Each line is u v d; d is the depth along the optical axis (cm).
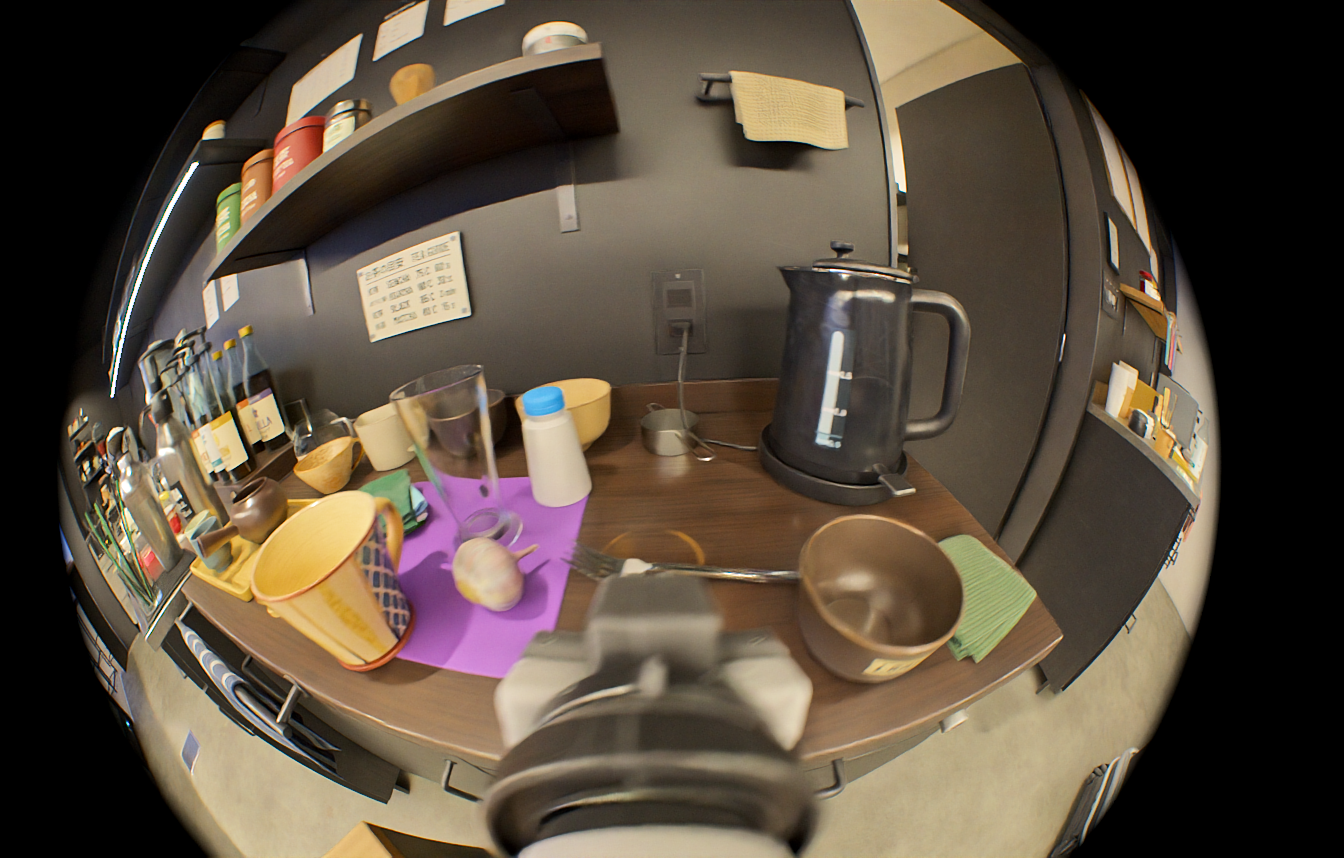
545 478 32.5
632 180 36.8
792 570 24.5
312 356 48.3
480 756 13.9
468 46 22.2
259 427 43.8
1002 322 70.4
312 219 28.5
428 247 39.7
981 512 91.0
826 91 22.9
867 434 27.6
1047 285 45.3
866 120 27.5
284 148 14.6
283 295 41.1
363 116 17.8
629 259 42.5
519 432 51.6
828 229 38.1
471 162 33.8
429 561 27.7
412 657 19.0
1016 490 73.7
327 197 25.0
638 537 29.6
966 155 53.8
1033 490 66.9
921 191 88.1
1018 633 13.7
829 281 24.7
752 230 39.5
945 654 15.2
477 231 39.9
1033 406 63.0
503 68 15.7
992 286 70.3
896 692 14.4
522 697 7.3
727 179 36.0
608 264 42.9
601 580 25.1
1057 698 39.9
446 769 24.5
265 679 31.4
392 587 19.1
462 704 16.6
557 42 15.3
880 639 17.2
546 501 33.7
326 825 34.7
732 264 42.2
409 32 16.8
